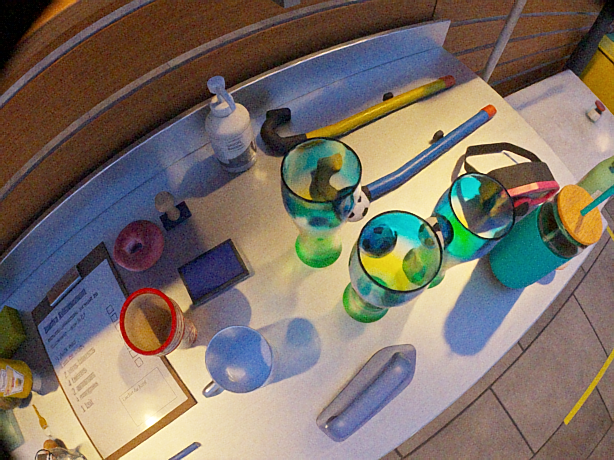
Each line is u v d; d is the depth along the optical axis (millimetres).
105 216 513
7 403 332
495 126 611
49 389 402
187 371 439
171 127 476
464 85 648
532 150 598
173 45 377
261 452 406
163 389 422
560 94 1153
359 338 466
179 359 443
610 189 262
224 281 469
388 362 421
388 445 415
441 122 602
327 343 462
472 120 581
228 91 496
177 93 461
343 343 463
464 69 670
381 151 570
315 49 556
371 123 591
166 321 441
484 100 636
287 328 467
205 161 552
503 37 566
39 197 405
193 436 407
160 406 413
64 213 442
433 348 464
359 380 413
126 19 288
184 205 510
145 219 513
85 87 330
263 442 411
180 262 491
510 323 478
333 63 572
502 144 573
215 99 422
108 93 369
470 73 667
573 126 1085
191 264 475
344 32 551
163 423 406
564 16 893
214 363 387
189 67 432
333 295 485
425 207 537
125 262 466
